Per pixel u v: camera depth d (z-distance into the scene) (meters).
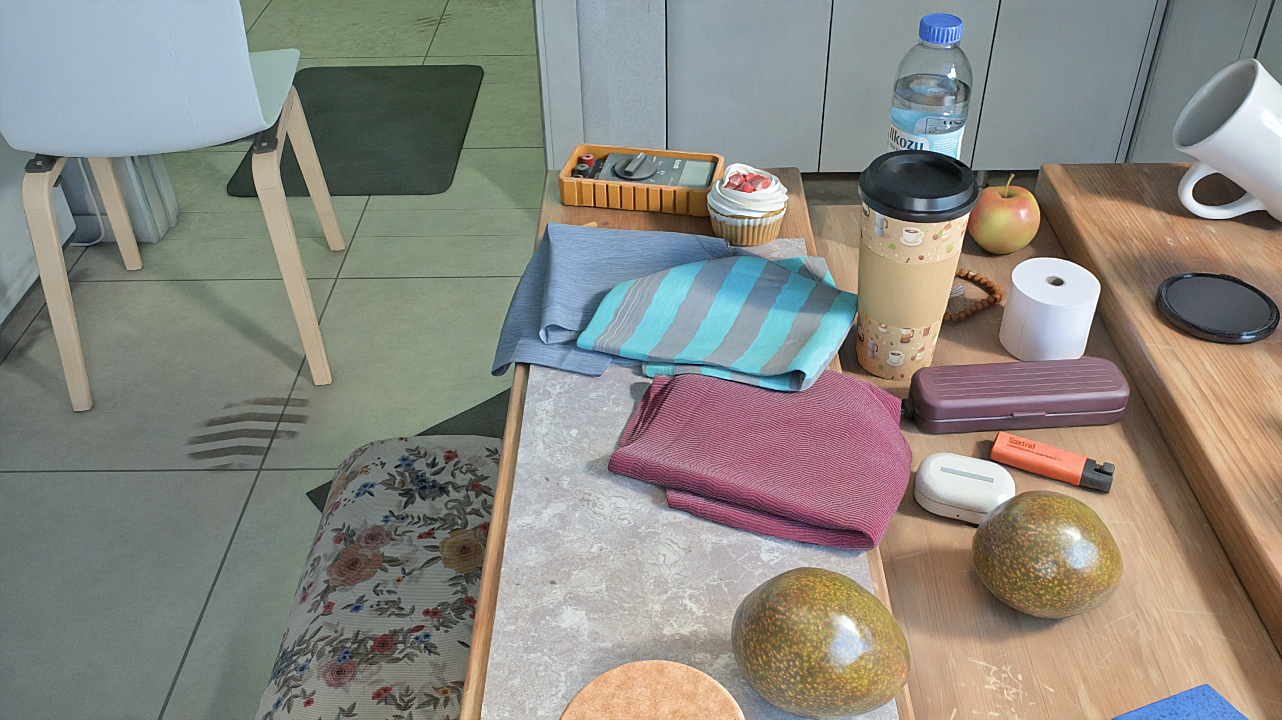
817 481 0.702
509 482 0.732
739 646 0.562
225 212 2.685
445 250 2.533
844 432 0.738
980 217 0.975
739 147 2.563
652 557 0.674
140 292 2.422
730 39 2.409
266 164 1.974
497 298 2.379
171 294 2.414
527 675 0.608
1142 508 0.751
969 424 0.806
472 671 0.615
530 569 0.668
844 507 0.677
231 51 1.812
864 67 2.444
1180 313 0.851
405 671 1.095
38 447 2.032
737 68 2.448
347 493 1.310
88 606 1.738
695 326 0.839
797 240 0.952
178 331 2.306
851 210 1.065
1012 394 0.800
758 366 0.783
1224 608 0.684
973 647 0.665
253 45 3.496
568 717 0.474
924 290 0.805
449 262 2.493
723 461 0.719
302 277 2.057
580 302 0.868
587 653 0.619
